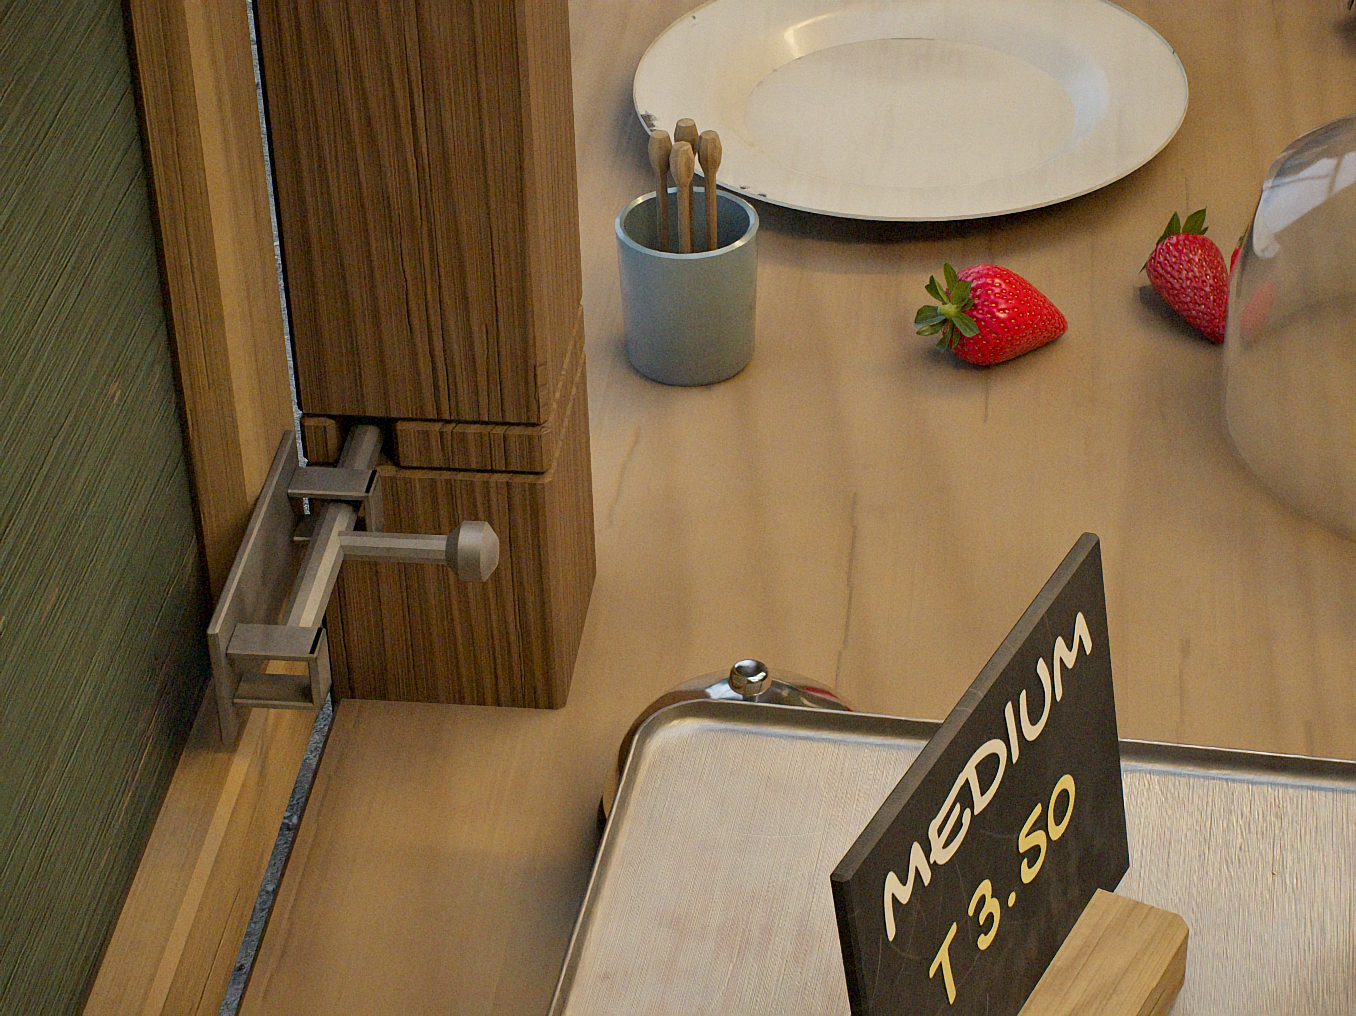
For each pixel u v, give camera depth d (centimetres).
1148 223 113.0
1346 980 68.1
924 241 112.4
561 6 84.2
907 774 58.4
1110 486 99.5
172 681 80.9
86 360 72.2
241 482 81.0
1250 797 73.1
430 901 84.3
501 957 82.4
